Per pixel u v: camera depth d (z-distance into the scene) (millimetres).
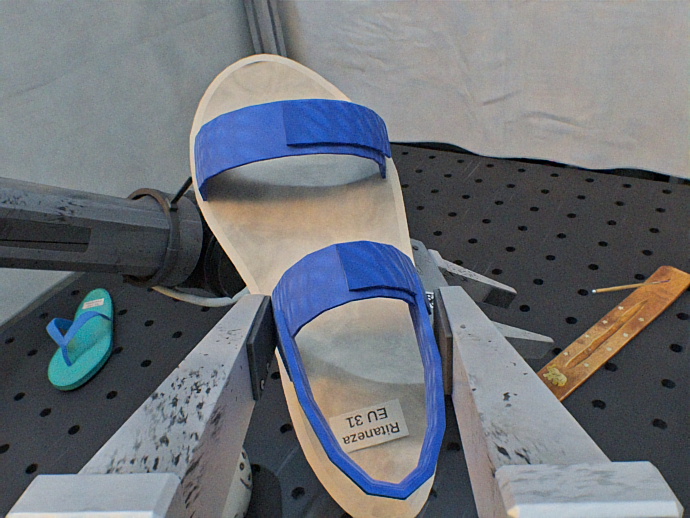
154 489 97
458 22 861
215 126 217
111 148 847
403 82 968
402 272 172
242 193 236
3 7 672
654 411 520
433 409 165
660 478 92
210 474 121
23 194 251
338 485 196
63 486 98
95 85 805
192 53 936
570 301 649
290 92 244
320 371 209
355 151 214
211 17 938
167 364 655
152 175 930
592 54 780
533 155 921
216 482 125
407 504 193
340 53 984
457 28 868
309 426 202
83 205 273
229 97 242
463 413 141
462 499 477
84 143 799
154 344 686
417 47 926
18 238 249
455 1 847
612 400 535
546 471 95
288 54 1068
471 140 957
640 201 787
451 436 528
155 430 119
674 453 484
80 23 766
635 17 737
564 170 881
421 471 158
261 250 228
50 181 775
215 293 348
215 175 214
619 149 846
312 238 230
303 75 244
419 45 923
